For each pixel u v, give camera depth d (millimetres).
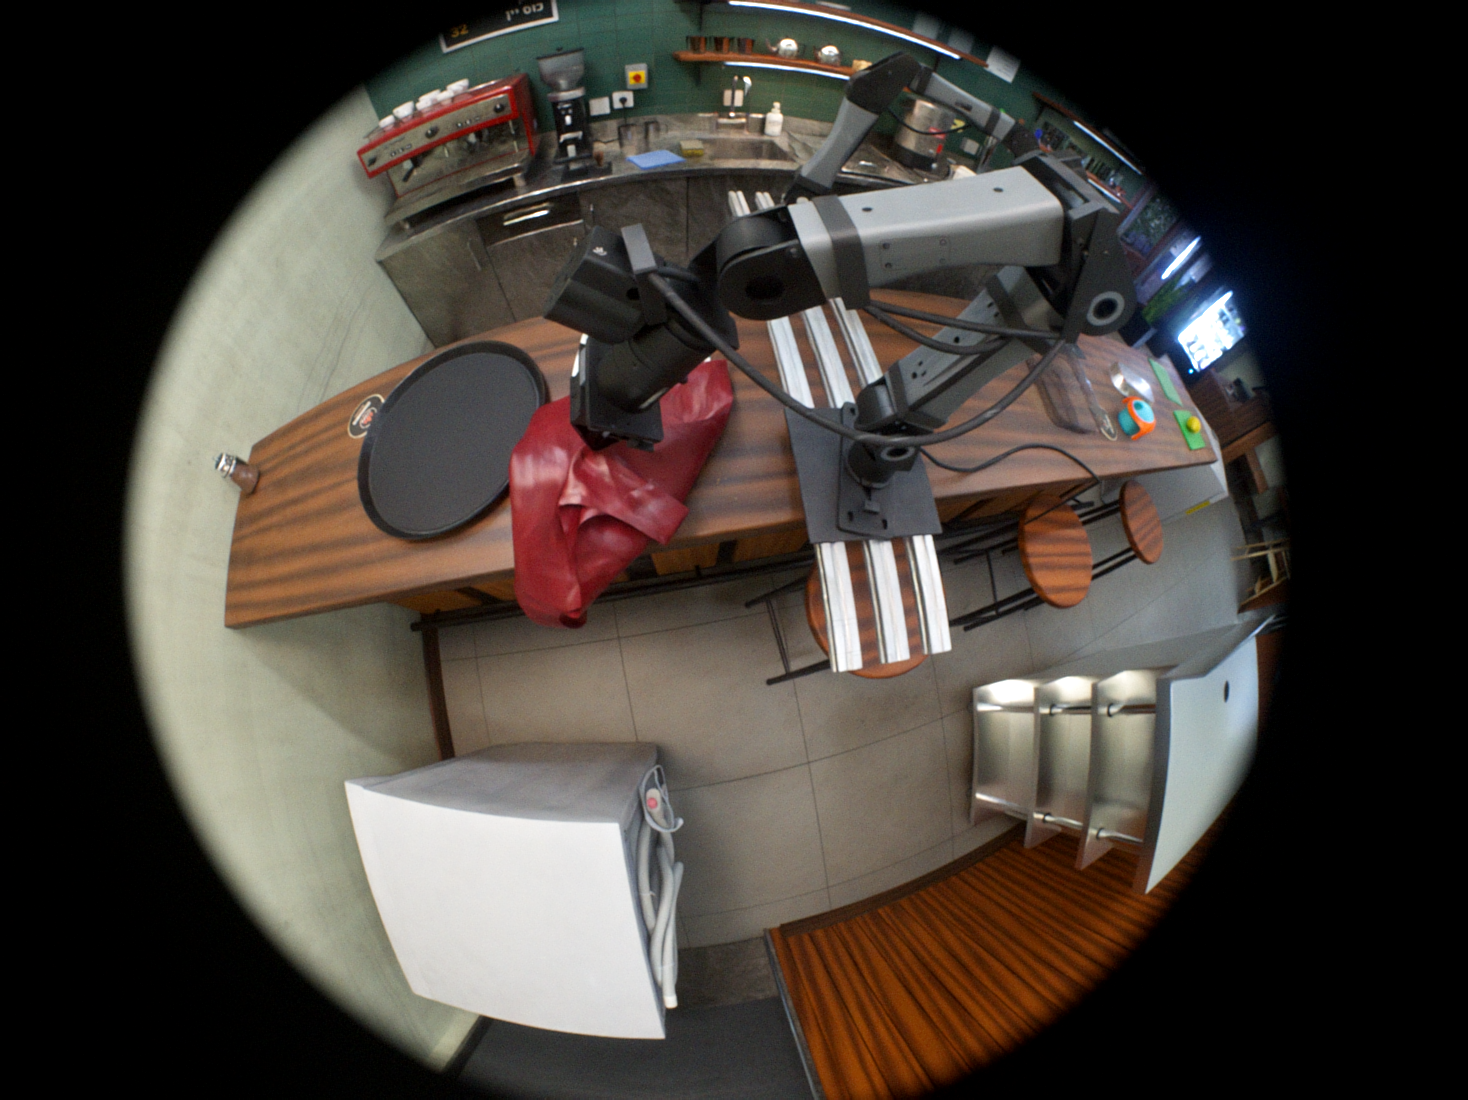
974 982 532
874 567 490
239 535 498
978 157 1139
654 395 324
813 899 1251
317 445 554
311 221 569
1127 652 1070
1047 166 107
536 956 487
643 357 286
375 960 453
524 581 489
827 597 486
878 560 491
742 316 245
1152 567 1689
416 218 1038
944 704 1480
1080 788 835
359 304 972
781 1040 568
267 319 534
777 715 1466
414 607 1271
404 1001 429
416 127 607
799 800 1378
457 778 799
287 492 527
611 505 445
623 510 449
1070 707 894
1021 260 155
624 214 1256
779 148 1195
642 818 846
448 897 510
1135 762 631
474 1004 416
